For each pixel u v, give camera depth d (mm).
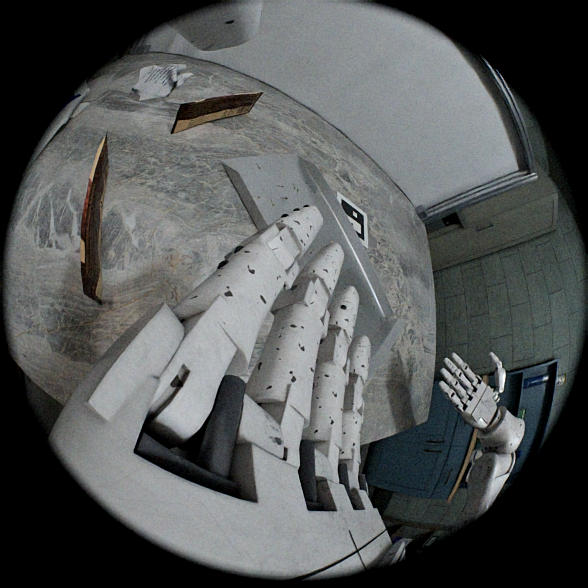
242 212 269
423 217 721
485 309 1248
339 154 469
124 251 171
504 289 1118
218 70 305
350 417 61
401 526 649
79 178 129
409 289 504
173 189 216
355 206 436
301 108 444
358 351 86
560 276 553
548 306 659
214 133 267
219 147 268
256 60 313
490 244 1217
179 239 213
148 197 195
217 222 245
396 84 321
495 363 246
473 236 1227
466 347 1302
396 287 461
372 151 573
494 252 1268
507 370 881
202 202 238
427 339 527
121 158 171
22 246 63
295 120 405
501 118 212
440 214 681
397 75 289
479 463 159
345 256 369
